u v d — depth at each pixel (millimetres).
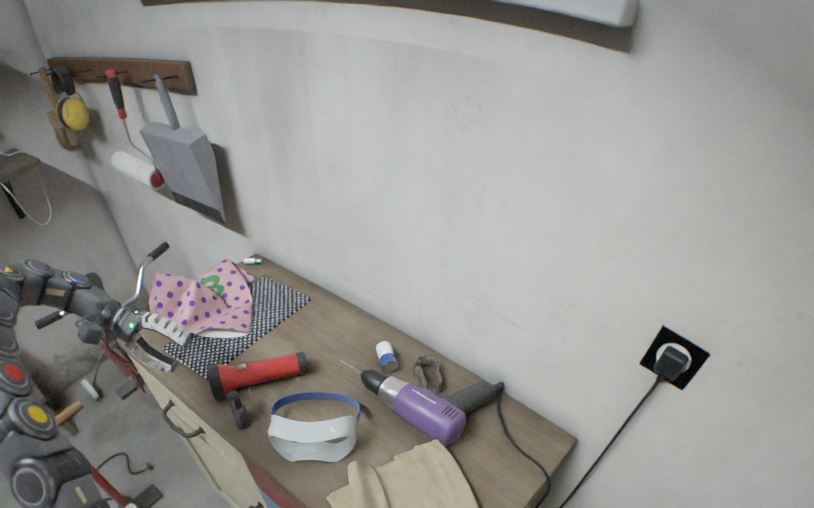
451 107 519
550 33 377
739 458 593
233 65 676
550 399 796
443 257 729
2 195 1233
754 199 369
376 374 810
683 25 296
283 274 1047
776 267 399
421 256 760
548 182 516
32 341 1662
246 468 894
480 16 404
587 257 557
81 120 1036
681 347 551
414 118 564
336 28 516
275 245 1027
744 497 628
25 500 367
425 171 623
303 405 838
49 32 912
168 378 876
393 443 796
